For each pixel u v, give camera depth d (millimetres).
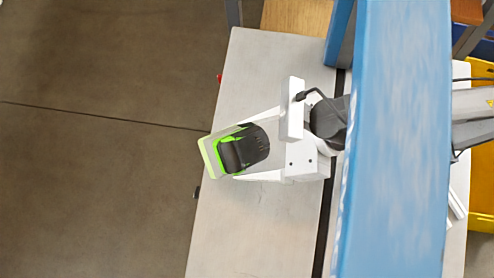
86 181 1941
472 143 831
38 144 1994
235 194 1050
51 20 2190
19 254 1844
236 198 1047
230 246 1015
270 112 852
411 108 425
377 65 439
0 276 1813
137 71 2092
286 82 684
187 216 1893
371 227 393
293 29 1893
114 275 1820
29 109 2047
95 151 1981
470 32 1268
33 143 1996
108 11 2194
